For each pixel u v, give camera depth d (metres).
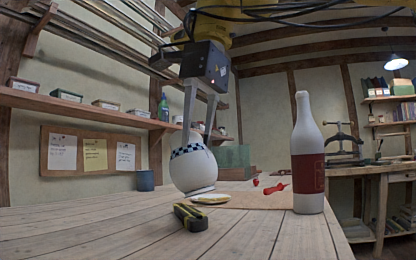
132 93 0.962
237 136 2.445
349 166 1.731
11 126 0.459
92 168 0.706
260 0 0.318
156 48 1.021
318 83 2.221
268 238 0.302
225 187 0.929
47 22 0.449
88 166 0.691
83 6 0.621
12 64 0.448
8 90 0.354
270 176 1.306
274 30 1.839
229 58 2.448
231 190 0.832
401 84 1.596
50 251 0.224
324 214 0.384
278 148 2.399
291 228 0.334
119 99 0.885
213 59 0.358
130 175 0.913
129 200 0.652
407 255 1.107
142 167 0.991
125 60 0.833
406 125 1.679
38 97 0.431
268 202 0.547
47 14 0.416
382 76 1.778
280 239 0.292
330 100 2.147
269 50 2.282
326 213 0.389
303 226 0.335
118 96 0.880
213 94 0.421
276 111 2.442
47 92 0.576
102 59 0.798
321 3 0.265
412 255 1.065
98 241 0.291
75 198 0.648
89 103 0.738
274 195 0.639
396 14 1.231
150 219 0.438
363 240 1.392
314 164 0.404
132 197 0.709
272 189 0.669
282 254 0.240
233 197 0.658
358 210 1.886
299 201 0.417
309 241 0.266
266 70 2.522
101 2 0.626
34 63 0.525
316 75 2.236
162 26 1.079
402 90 1.583
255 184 0.894
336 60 2.116
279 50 2.226
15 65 0.458
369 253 1.422
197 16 0.374
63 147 0.605
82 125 0.706
